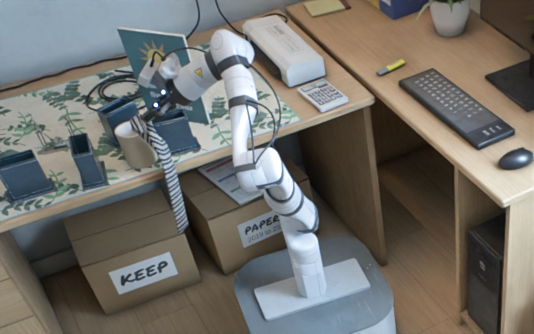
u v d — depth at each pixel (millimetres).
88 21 2559
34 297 2436
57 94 2479
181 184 2919
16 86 2507
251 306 2432
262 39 2536
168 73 1904
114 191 2151
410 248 3040
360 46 2628
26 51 2521
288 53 2465
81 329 2815
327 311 2402
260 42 2536
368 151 2586
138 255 2751
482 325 2593
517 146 2195
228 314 2834
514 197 2044
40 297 2641
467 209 2378
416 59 2554
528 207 2114
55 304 2908
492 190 2064
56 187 2141
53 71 2595
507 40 2608
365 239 3007
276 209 2018
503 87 2385
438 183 3319
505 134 2209
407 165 3419
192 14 2712
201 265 3025
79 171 2104
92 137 2311
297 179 2912
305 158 3246
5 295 2195
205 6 2718
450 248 3029
